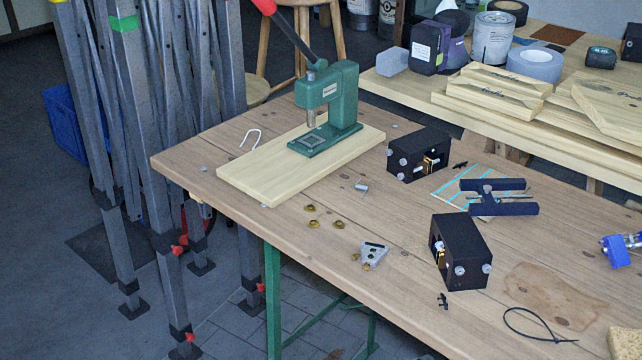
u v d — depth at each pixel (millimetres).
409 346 1827
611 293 937
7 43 3822
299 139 1261
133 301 1920
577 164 1205
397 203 1131
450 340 862
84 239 2234
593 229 1066
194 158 1262
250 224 1094
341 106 1259
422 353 1805
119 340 1849
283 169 1194
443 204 1128
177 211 1533
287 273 2090
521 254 1012
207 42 1396
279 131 1353
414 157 1156
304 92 1168
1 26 3598
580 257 1006
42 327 1892
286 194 1132
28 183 2543
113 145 1640
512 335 869
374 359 1788
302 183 1157
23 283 2053
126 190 1558
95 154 1602
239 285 2042
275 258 1207
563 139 1214
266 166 1203
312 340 1847
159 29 1306
